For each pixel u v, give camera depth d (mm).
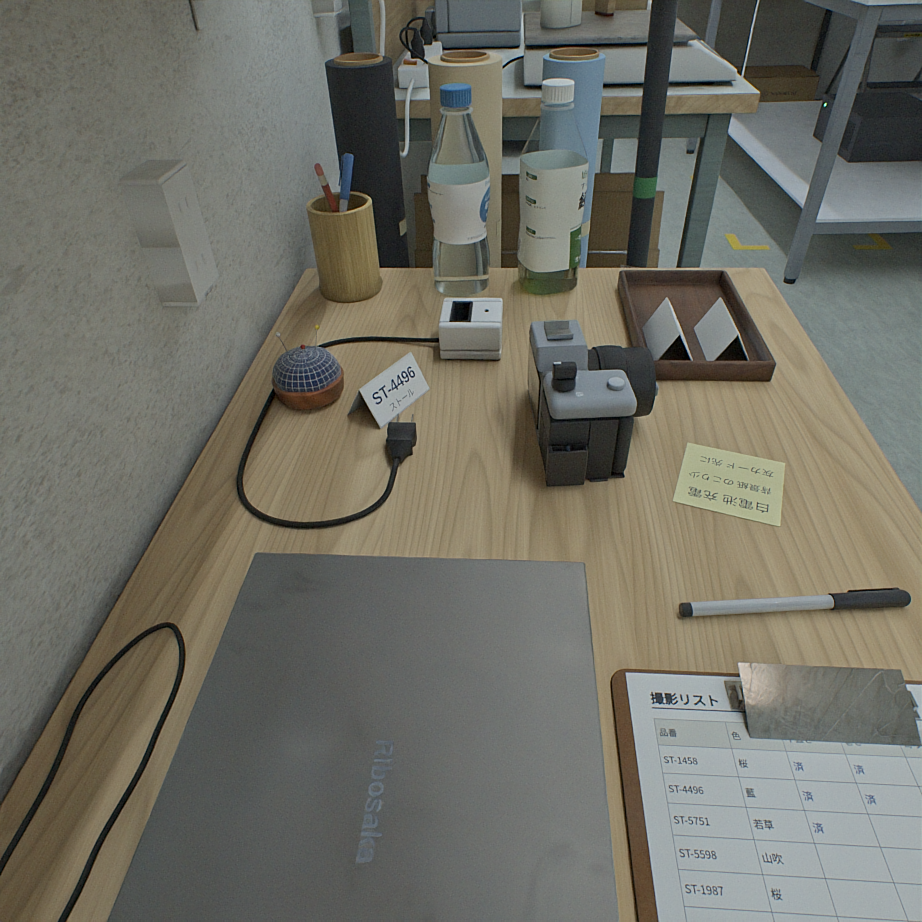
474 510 502
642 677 388
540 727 347
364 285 760
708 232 2761
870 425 1756
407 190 1720
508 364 656
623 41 1012
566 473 505
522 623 396
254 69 702
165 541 488
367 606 409
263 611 409
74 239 420
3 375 364
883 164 2634
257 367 666
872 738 355
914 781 339
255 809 320
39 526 394
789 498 502
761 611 419
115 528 470
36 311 388
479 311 657
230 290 654
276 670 377
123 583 482
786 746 355
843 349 2043
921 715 366
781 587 439
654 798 337
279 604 413
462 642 388
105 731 377
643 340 673
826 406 588
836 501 498
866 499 498
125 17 470
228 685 371
